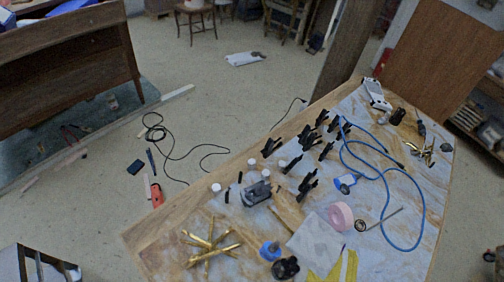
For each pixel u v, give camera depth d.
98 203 1.072
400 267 0.420
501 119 1.826
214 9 2.328
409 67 0.995
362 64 2.874
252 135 1.599
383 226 0.489
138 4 2.994
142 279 0.870
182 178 1.277
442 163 0.684
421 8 0.813
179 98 1.774
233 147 1.498
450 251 1.134
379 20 4.422
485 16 1.522
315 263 0.397
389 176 0.604
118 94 1.613
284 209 0.493
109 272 0.854
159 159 1.342
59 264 0.697
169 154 1.372
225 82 2.018
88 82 1.119
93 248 0.908
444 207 0.553
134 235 0.402
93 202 1.068
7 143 1.114
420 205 0.545
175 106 1.700
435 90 0.943
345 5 0.870
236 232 0.441
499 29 1.473
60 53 0.894
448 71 0.855
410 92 1.050
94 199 1.081
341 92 0.888
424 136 0.711
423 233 0.484
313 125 0.707
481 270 1.039
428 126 0.834
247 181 0.530
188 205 0.469
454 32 0.756
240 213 0.472
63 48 0.891
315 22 2.681
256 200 0.455
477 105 1.784
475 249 1.148
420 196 0.567
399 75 1.055
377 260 0.429
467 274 1.023
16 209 0.915
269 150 0.566
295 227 0.466
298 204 0.506
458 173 1.661
